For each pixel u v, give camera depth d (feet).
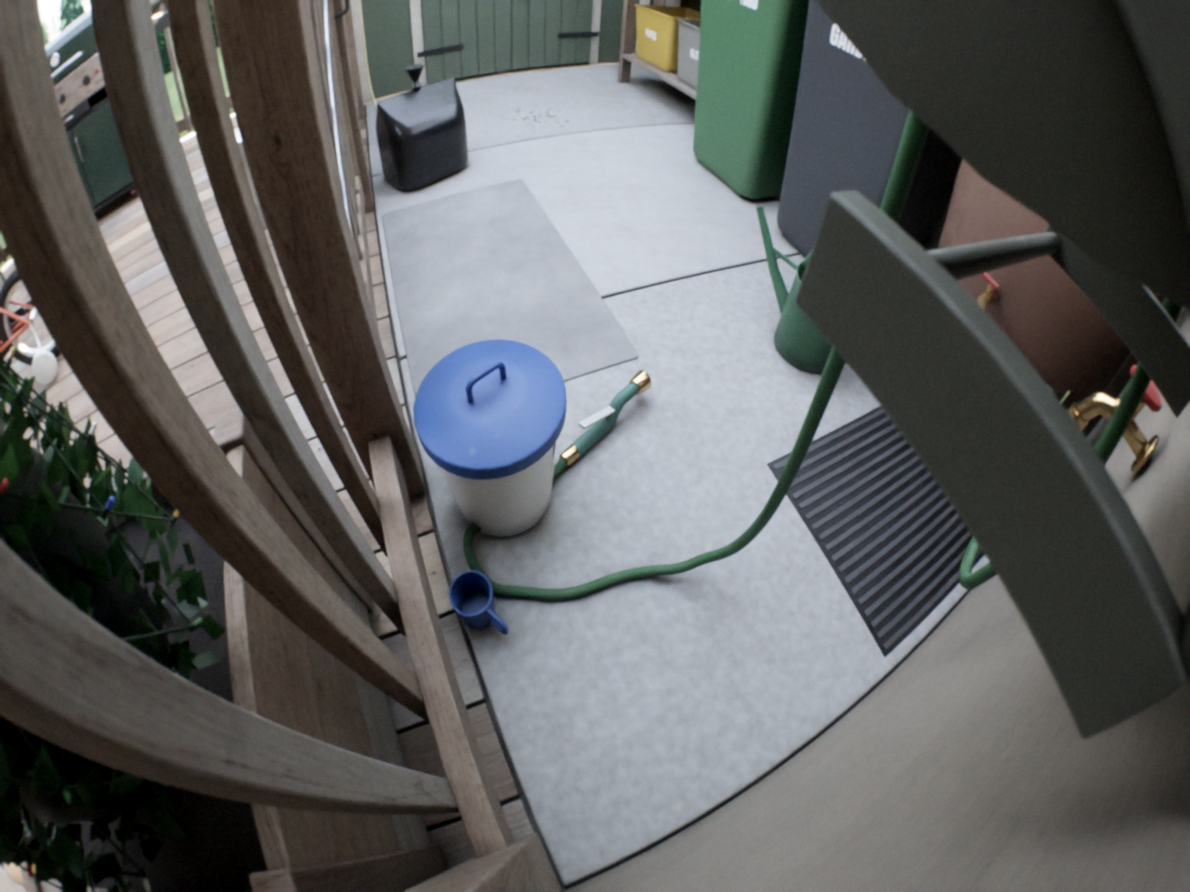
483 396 2.258
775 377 3.611
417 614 1.892
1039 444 0.273
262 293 1.186
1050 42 0.188
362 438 2.325
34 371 2.794
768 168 4.900
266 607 1.163
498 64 7.634
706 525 2.861
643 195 5.098
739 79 4.404
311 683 1.289
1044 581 0.280
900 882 0.476
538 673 2.314
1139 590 0.188
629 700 2.265
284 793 0.502
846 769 1.346
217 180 0.901
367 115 6.647
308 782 0.584
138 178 0.516
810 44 3.364
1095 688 0.224
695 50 5.848
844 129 3.479
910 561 2.754
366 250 3.557
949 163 3.308
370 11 5.936
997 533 0.325
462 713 1.781
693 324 3.881
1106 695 0.212
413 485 2.757
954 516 2.965
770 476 3.089
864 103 3.160
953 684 1.229
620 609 2.541
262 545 0.758
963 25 0.255
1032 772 0.455
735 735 2.173
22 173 0.180
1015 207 2.074
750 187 5.056
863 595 2.627
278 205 1.377
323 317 1.777
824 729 2.202
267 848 0.698
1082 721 0.233
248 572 0.759
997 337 0.309
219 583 1.181
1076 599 0.248
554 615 2.497
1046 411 0.266
